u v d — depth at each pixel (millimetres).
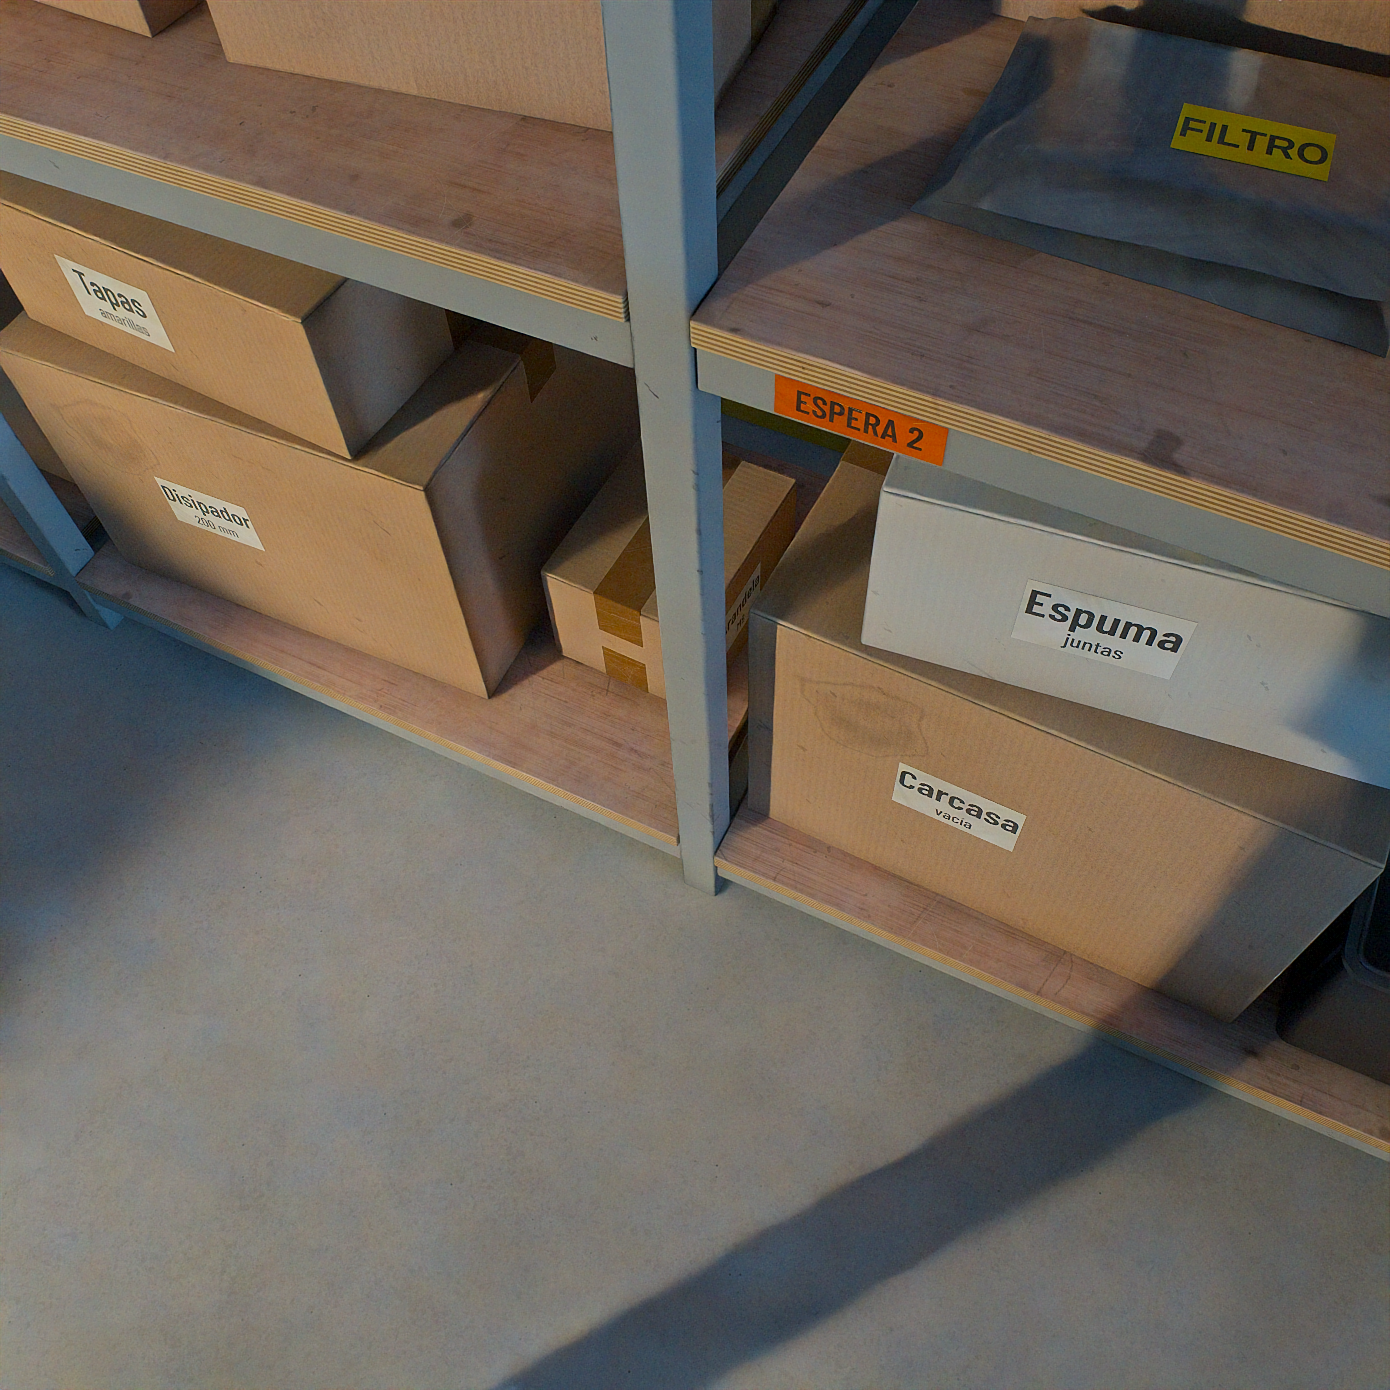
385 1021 1152
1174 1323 996
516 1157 1084
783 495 1172
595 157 688
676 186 558
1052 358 594
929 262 633
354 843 1250
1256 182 597
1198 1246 1027
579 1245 1044
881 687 888
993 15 753
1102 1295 1010
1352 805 795
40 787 1296
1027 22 706
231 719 1333
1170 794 821
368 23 694
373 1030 1148
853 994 1152
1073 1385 976
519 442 1089
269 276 889
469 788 1280
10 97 743
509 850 1241
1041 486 605
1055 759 853
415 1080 1122
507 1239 1048
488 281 668
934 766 935
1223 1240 1028
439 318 1004
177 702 1347
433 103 722
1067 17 732
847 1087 1107
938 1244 1035
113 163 725
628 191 573
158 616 1288
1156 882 911
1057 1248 1030
